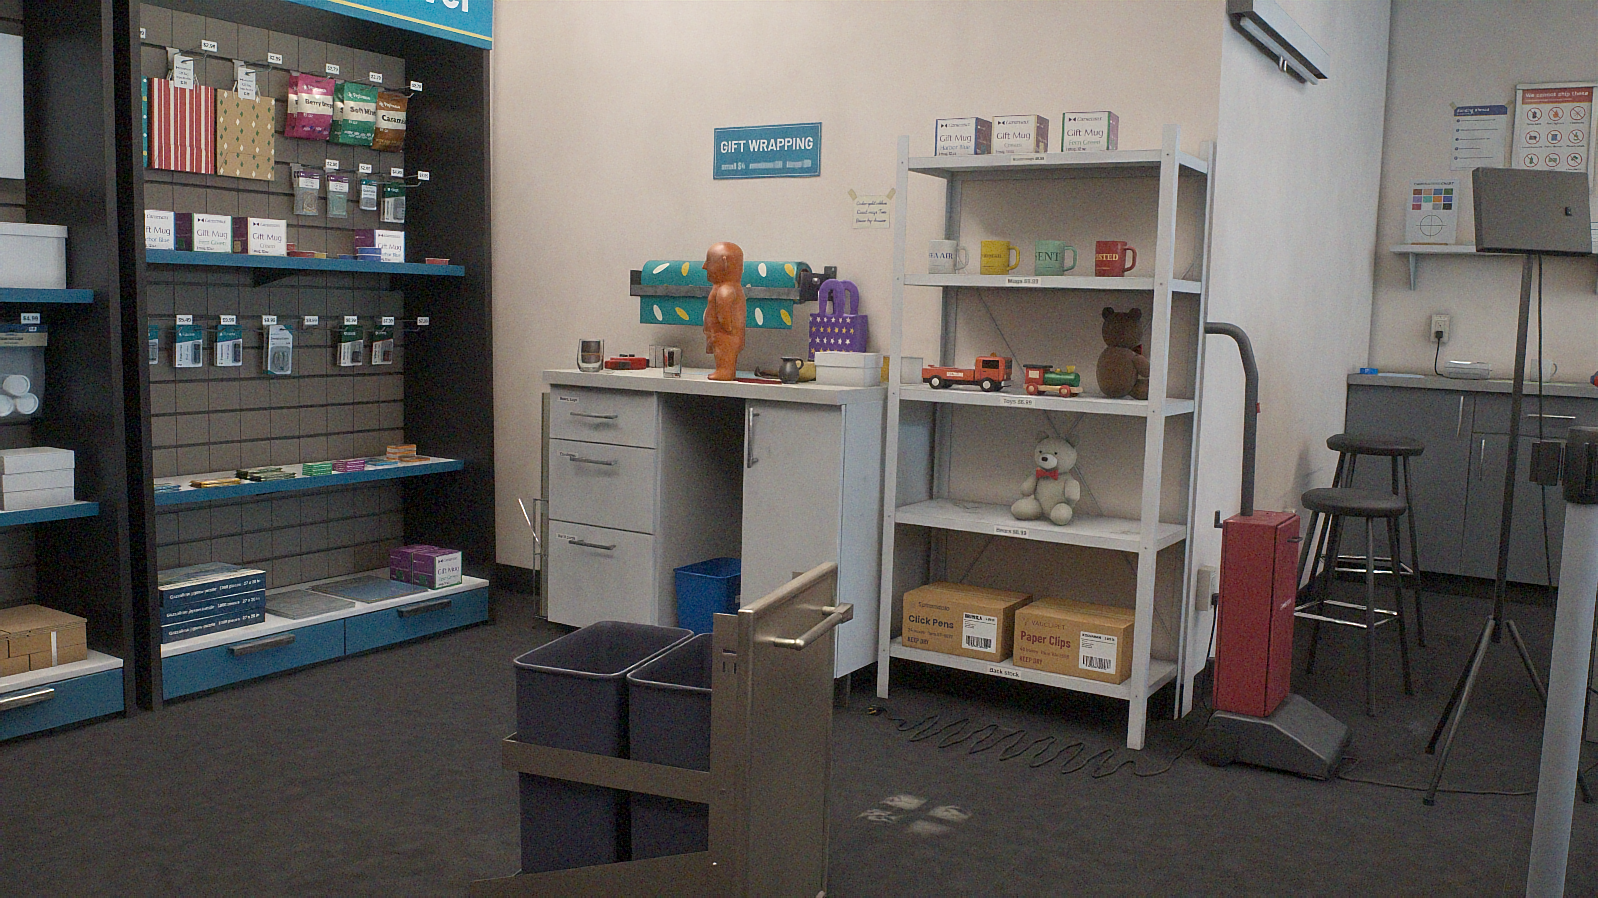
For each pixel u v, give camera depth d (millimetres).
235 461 4068
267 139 4027
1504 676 4189
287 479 3883
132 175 3302
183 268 3863
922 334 4017
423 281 4439
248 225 3725
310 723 3392
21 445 3496
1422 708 3816
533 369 4883
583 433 4025
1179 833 2843
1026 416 3856
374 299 4478
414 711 3524
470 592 4393
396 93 4481
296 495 4287
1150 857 2712
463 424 4473
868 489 3688
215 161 3921
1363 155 5465
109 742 3184
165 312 3825
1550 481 1935
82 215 3306
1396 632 4763
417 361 4572
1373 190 5749
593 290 4700
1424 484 5417
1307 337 4740
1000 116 3540
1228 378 3802
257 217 4062
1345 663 4308
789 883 2278
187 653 3511
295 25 4124
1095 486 3759
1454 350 5781
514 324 4918
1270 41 3737
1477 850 2776
